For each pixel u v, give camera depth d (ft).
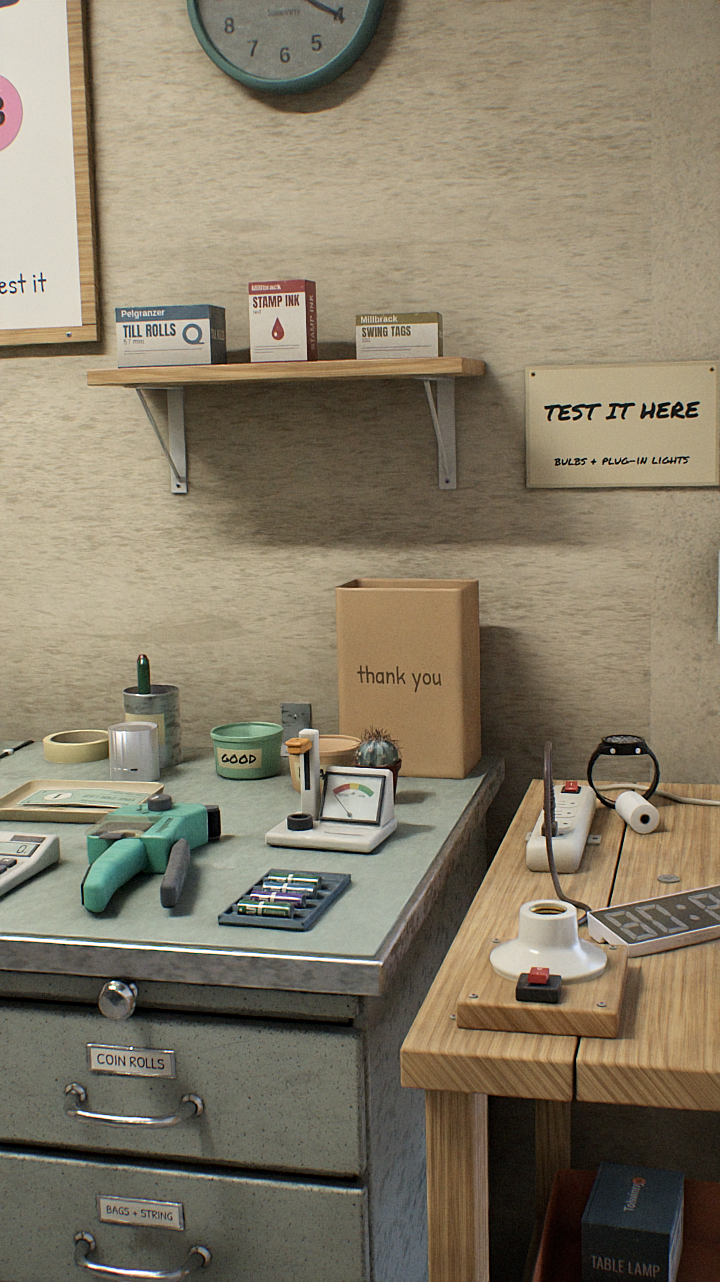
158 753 5.895
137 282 6.268
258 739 5.806
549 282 5.868
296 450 6.219
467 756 5.813
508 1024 3.575
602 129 5.729
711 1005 3.704
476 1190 3.646
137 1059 4.175
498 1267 6.585
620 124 5.711
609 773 6.118
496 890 4.639
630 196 5.744
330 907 4.325
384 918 4.219
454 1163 3.630
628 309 5.812
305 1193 4.122
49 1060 4.250
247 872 4.676
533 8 5.719
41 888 4.565
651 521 5.919
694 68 5.615
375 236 6.001
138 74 6.127
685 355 5.788
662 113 5.668
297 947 4.007
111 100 6.172
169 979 4.067
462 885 5.561
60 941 4.133
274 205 6.079
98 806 5.438
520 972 3.706
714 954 4.047
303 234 6.069
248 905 4.203
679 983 3.852
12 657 6.680
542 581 6.060
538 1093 3.445
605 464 5.907
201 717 6.508
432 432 6.071
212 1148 4.169
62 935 4.154
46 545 6.555
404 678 5.774
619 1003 3.594
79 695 6.631
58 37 6.153
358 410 6.130
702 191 5.678
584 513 5.977
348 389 6.126
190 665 6.482
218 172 6.112
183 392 6.296
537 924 3.741
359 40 5.792
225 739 5.816
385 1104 4.283
